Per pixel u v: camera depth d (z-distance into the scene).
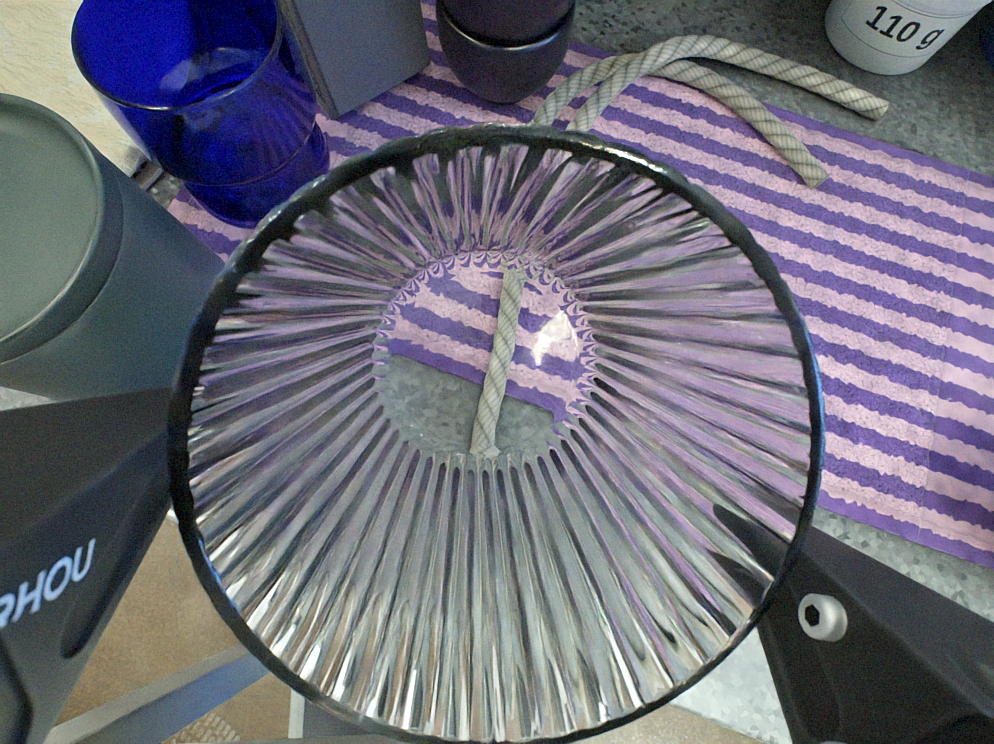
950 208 0.331
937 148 0.349
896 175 0.336
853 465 0.285
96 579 0.062
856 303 0.310
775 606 0.088
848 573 0.081
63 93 0.322
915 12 0.319
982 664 0.065
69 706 1.005
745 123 0.342
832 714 0.074
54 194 0.195
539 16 0.260
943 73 0.366
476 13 0.260
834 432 0.289
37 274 0.188
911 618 0.072
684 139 0.336
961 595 0.274
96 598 0.063
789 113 0.345
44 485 0.053
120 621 1.047
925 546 0.279
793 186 0.330
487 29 0.267
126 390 0.238
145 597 1.060
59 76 0.324
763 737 0.253
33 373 0.197
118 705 0.422
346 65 0.288
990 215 0.331
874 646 0.069
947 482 0.284
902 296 0.313
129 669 1.025
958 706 0.059
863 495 0.280
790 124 0.343
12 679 0.050
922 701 0.062
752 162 0.334
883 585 0.080
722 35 0.366
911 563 0.277
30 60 0.327
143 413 0.072
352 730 0.734
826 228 0.323
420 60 0.314
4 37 0.332
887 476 0.284
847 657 0.073
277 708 1.018
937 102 0.359
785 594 0.087
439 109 0.334
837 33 0.360
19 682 0.050
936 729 0.060
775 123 0.328
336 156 0.322
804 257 0.317
